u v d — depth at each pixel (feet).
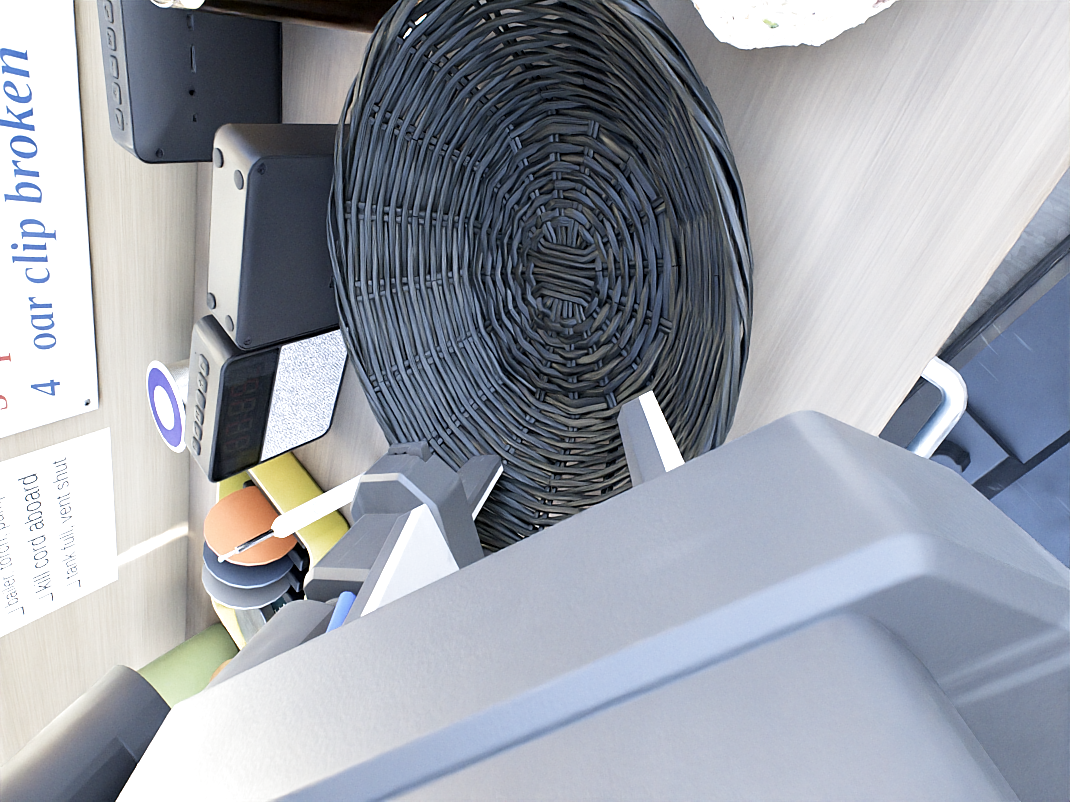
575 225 1.104
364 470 1.725
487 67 1.040
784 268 0.915
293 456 1.935
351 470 1.766
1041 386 2.493
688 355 0.947
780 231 0.907
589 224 1.086
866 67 0.797
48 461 2.034
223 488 2.029
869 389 0.881
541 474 1.184
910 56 0.766
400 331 1.275
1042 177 0.717
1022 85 0.709
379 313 1.256
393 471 0.939
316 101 1.489
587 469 1.126
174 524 2.611
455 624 0.226
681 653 0.172
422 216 1.236
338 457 1.793
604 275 1.091
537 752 0.175
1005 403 2.579
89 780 0.588
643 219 1.021
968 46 0.731
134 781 0.245
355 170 1.164
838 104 0.825
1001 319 2.548
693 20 0.914
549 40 0.939
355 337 1.242
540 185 1.129
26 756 0.584
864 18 0.615
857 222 0.843
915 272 0.815
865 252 0.845
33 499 2.061
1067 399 2.452
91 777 0.590
